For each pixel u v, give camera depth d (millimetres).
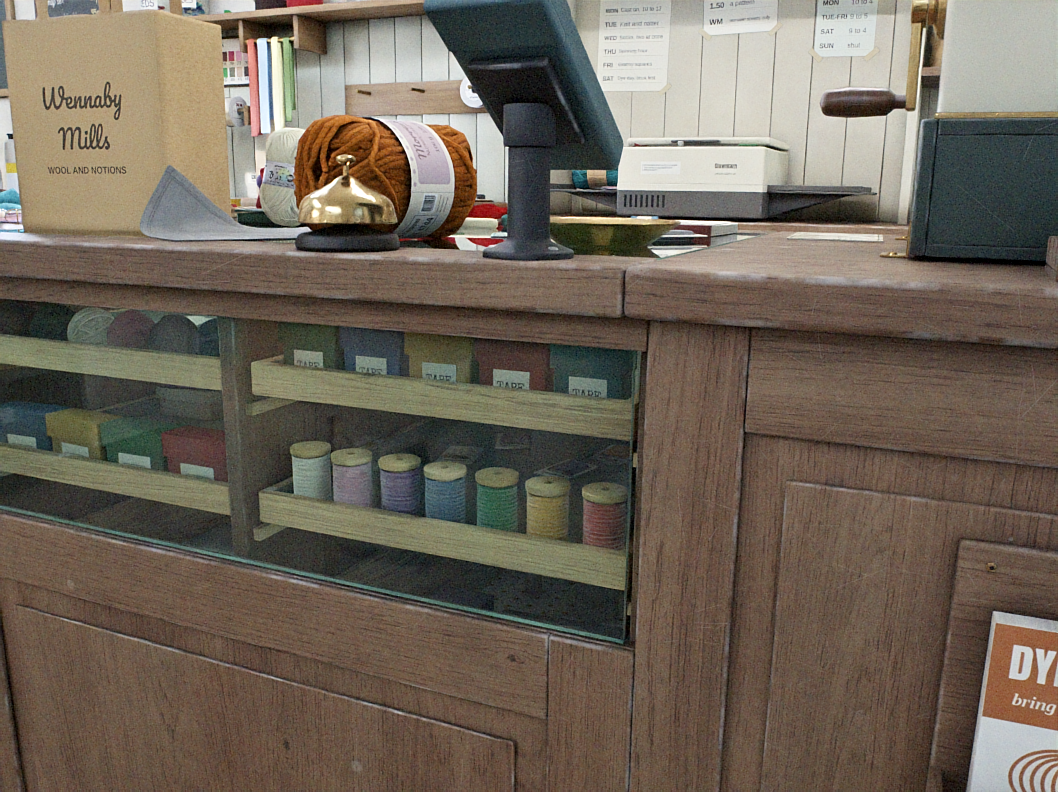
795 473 610
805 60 2403
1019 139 644
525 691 724
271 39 2884
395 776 801
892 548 590
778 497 618
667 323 616
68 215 975
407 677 769
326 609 789
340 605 782
